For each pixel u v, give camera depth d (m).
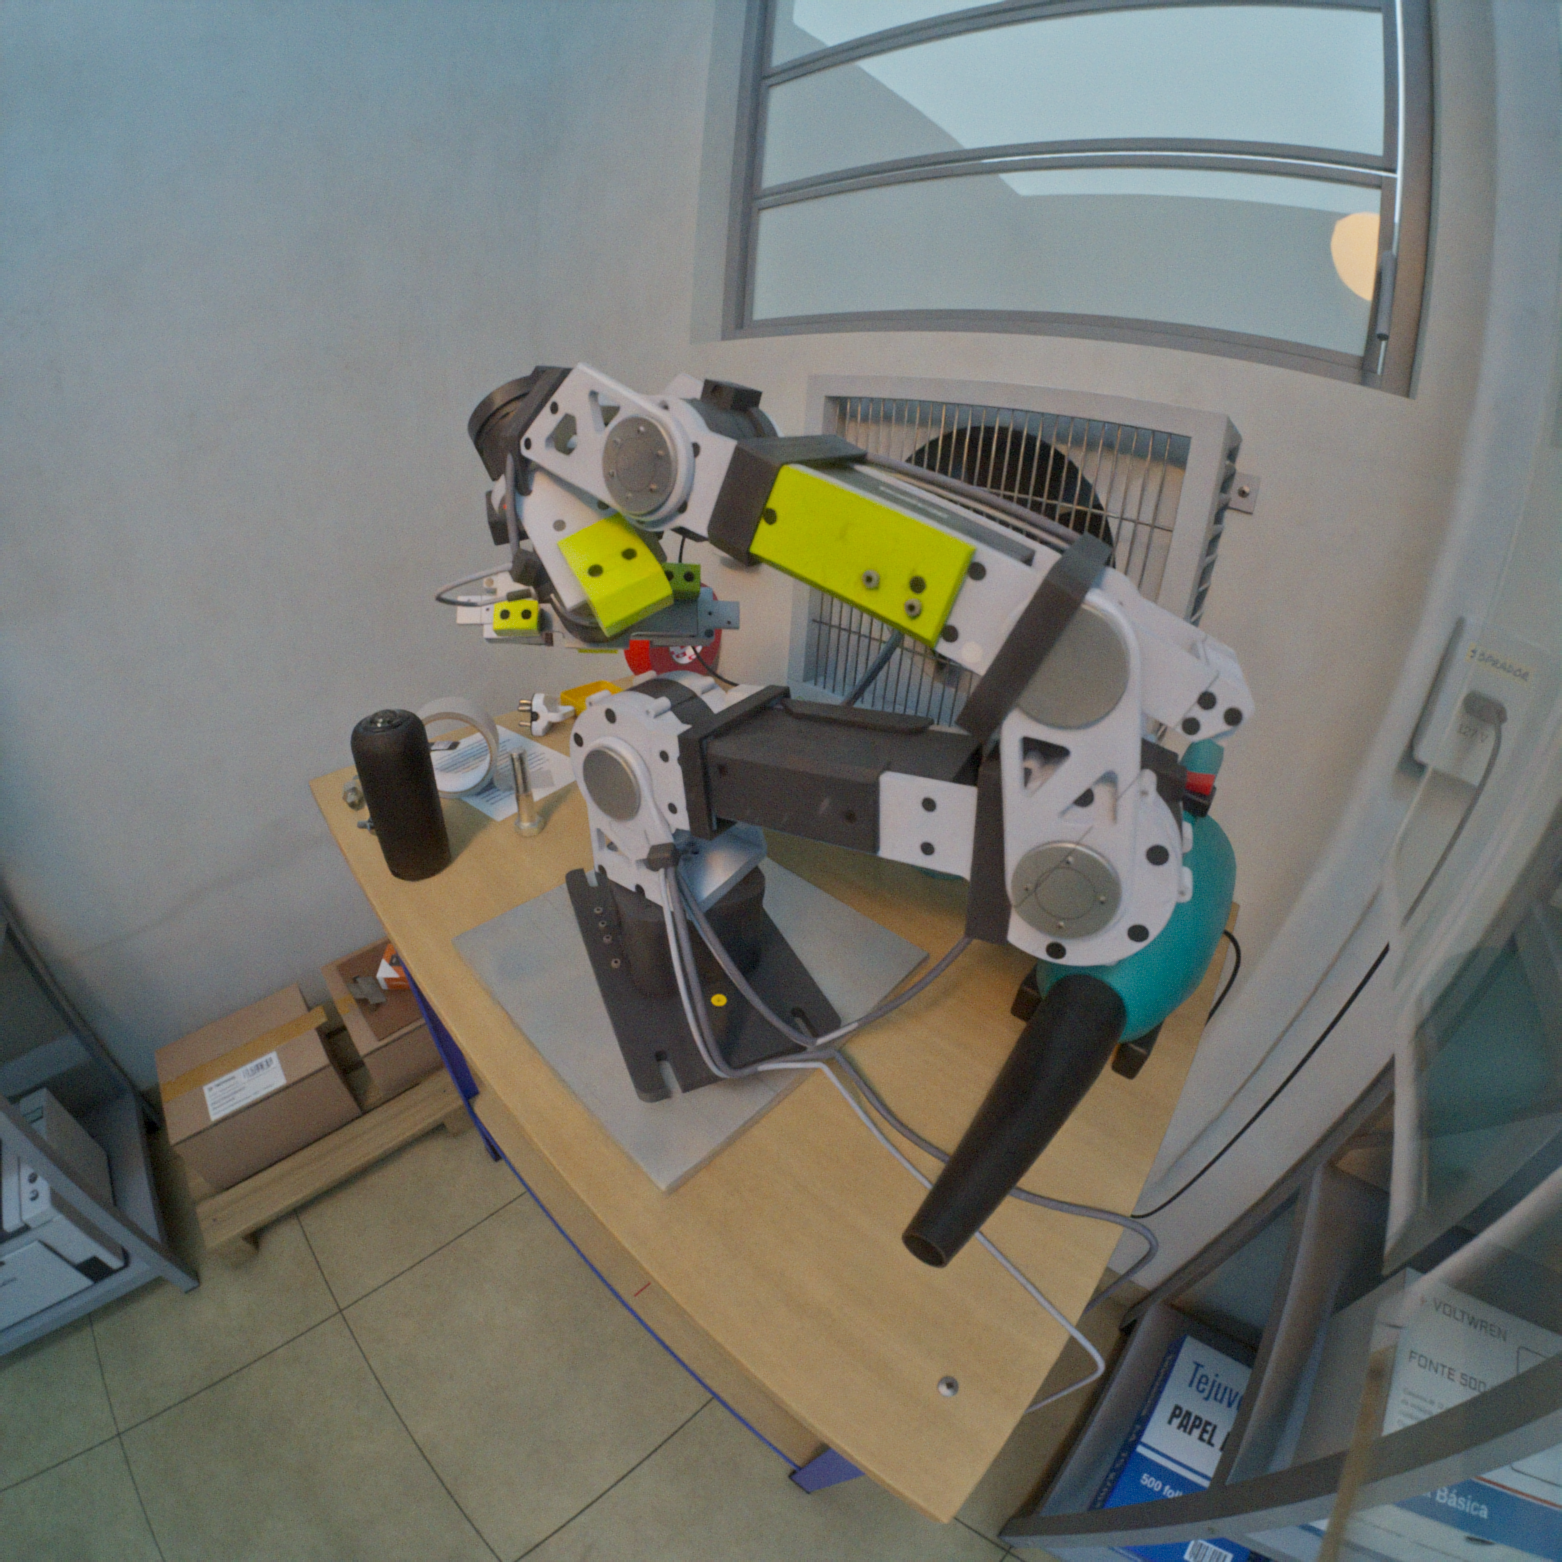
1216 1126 0.603
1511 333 0.238
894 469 0.271
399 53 0.545
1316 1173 0.480
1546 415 0.242
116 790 0.695
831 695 0.642
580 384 0.245
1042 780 0.223
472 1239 0.813
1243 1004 0.551
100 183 0.359
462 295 0.841
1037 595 0.187
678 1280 0.248
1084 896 0.219
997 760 0.236
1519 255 0.208
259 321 0.630
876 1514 0.520
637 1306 0.653
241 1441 0.431
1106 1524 0.330
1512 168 0.180
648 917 0.349
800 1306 0.241
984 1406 0.199
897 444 0.536
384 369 0.807
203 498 0.677
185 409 0.605
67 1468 0.259
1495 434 0.275
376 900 0.451
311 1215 0.772
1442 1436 0.129
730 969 0.336
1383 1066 0.456
